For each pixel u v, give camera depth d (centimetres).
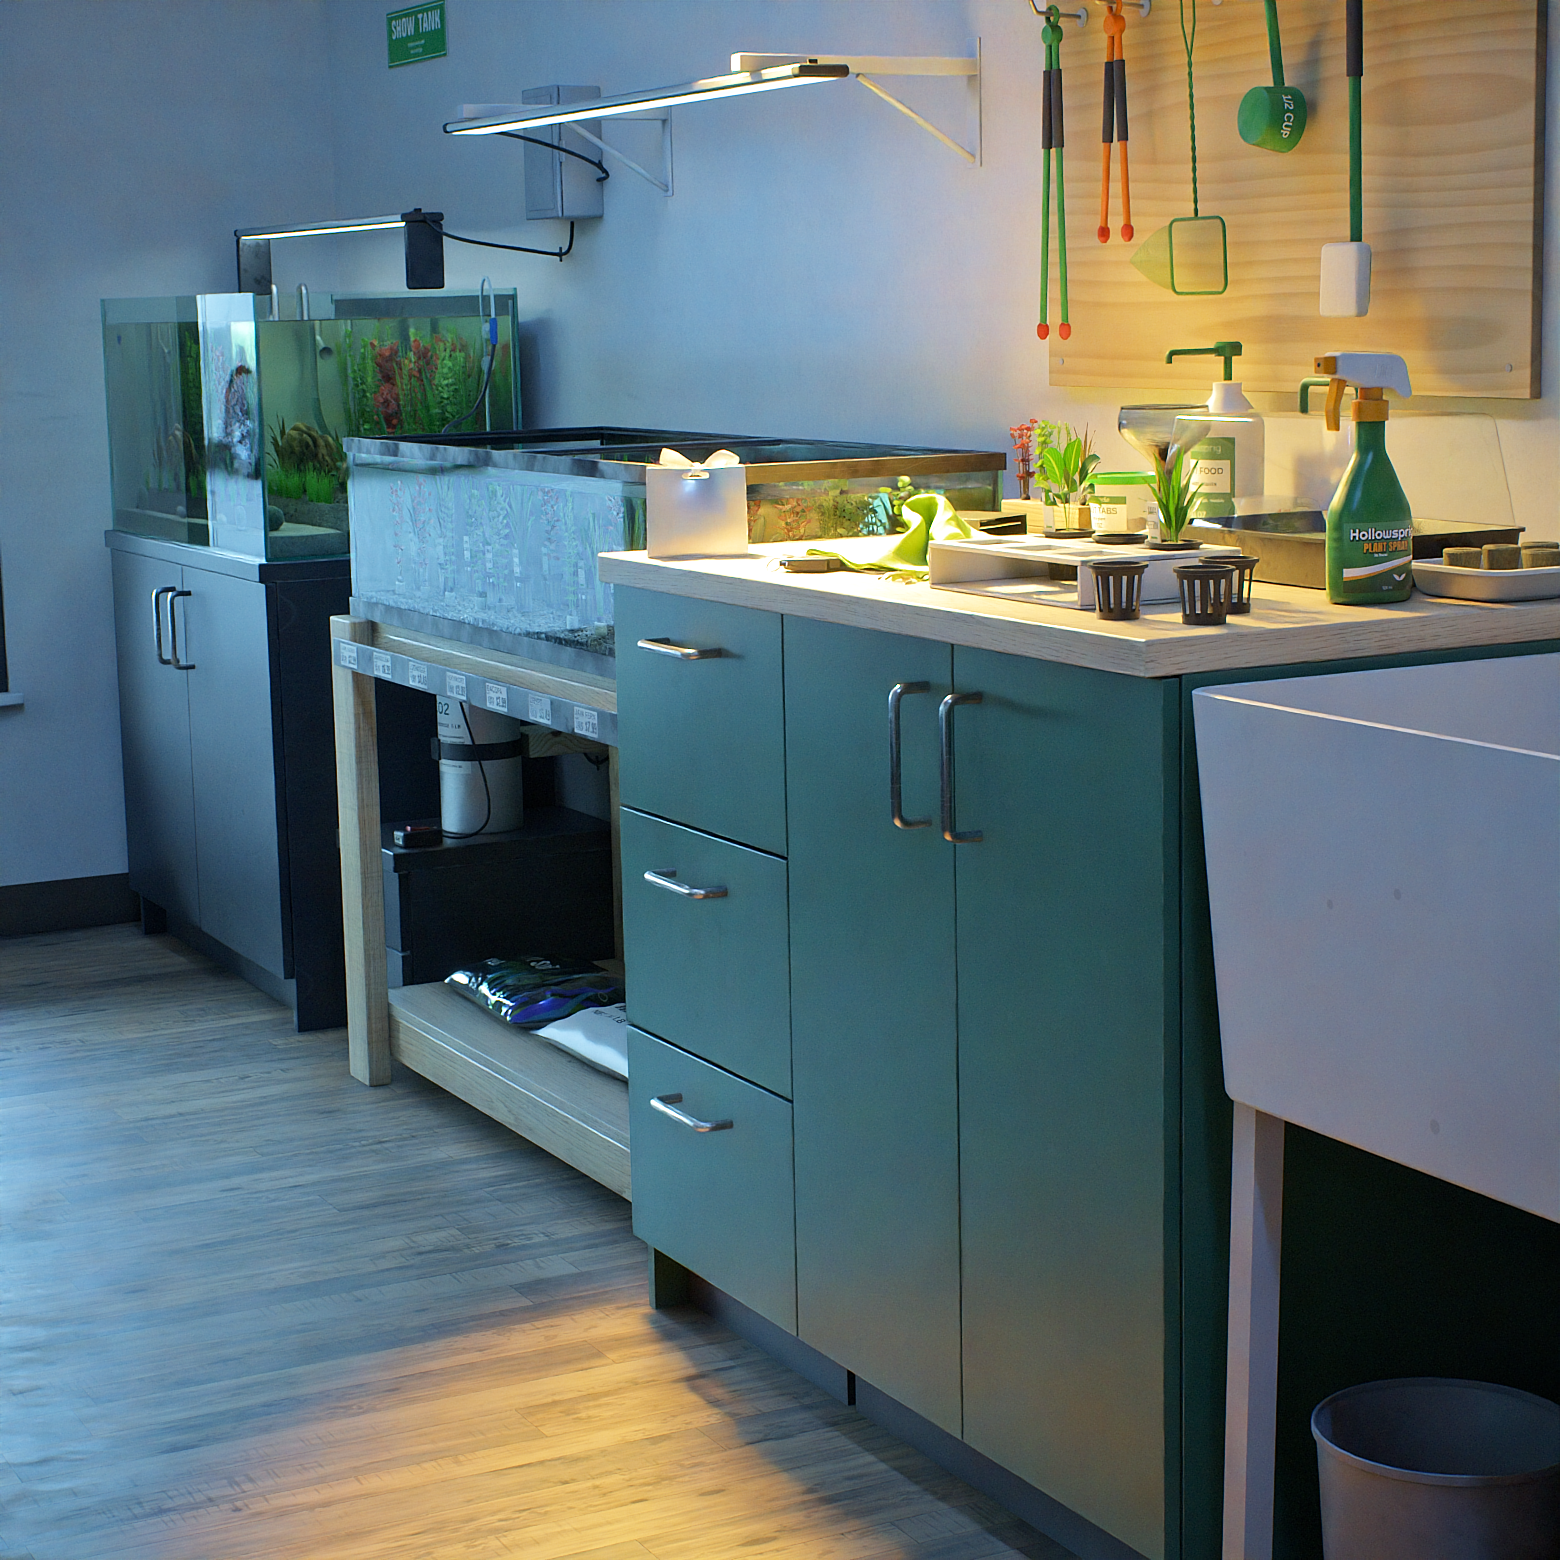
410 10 546.3
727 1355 341.5
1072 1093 266.5
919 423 398.0
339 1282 370.2
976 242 381.3
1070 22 355.2
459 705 482.0
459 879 476.0
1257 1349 252.0
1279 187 322.6
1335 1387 266.4
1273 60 315.1
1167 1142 254.6
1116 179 349.6
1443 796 217.9
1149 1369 259.4
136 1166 422.4
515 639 401.1
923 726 284.2
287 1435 320.3
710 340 450.9
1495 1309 274.1
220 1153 428.0
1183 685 249.2
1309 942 235.1
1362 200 310.5
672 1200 345.4
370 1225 392.8
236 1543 292.6
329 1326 354.3
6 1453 317.0
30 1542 293.9
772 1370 336.4
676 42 452.0
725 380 447.6
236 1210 400.7
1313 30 315.1
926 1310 293.9
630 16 465.4
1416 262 303.8
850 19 404.7
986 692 273.4
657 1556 287.3
